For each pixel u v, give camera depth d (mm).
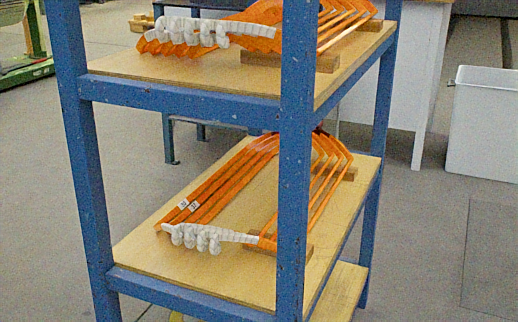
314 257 929
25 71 3681
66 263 1752
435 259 1787
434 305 1568
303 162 638
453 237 1916
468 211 2102
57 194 2204
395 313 1535
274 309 802
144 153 2611
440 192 2244
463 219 2036
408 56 2261
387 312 1538
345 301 1348
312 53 594
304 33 573
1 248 1832
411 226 1985
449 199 2186
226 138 2805
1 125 2966
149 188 2261
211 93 675
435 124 3028
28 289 1625
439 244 1873
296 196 660
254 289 846
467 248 1850
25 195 2194
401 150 2668
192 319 996
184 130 2912
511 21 6471
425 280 1680
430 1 2099
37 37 3987
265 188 1175
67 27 714
